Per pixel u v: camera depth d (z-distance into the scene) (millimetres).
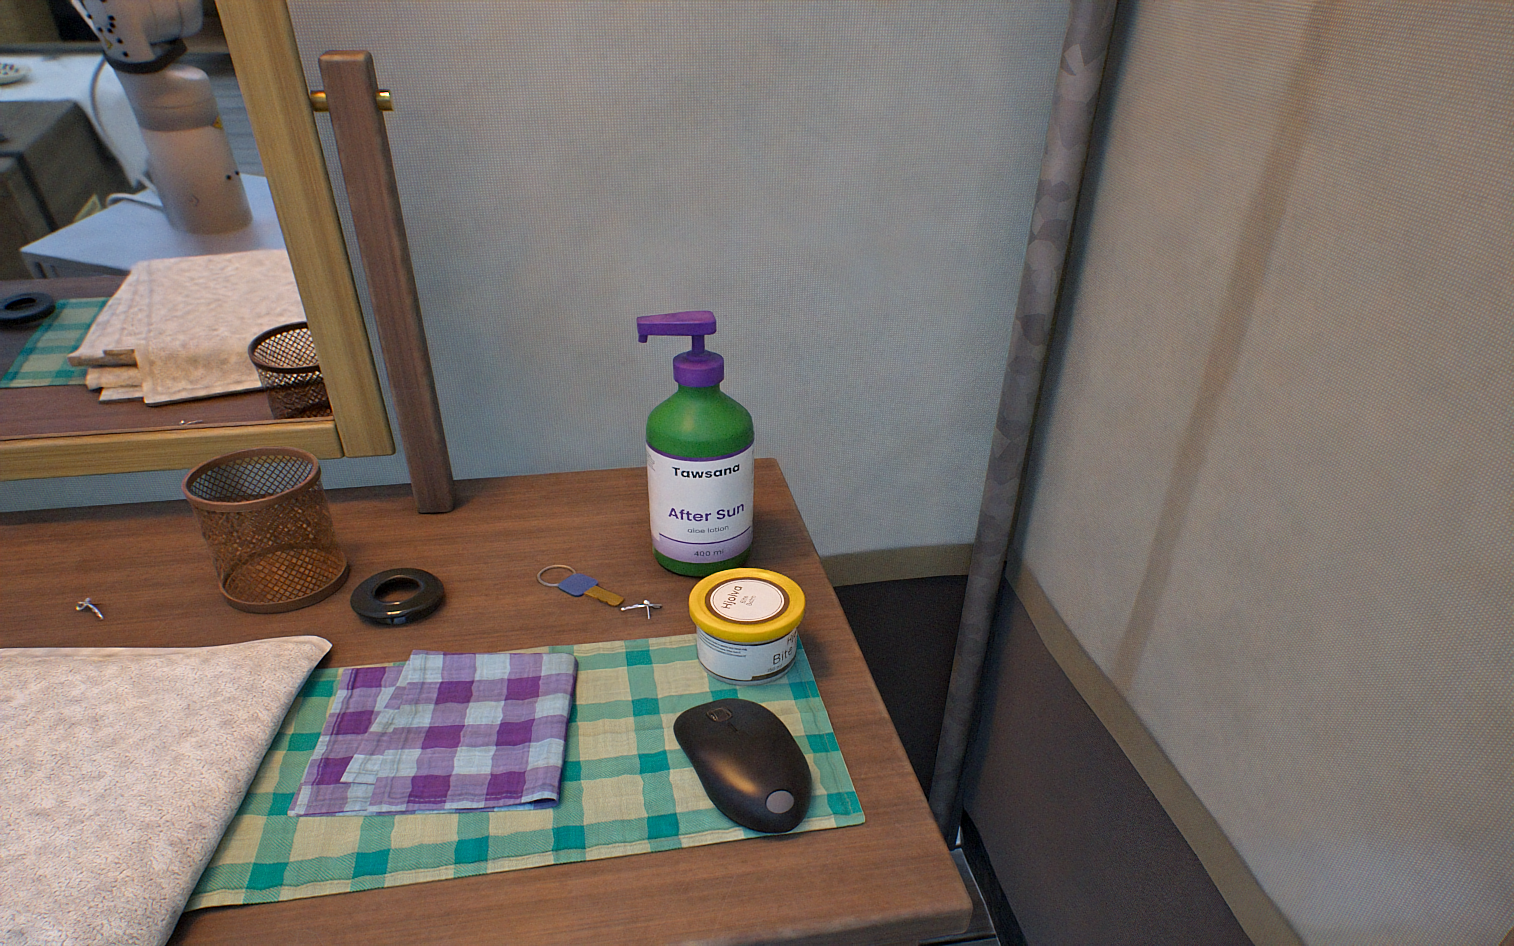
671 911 494
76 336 695
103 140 620
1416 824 566
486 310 836
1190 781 789
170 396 735
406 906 494
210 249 672
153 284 681
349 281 694
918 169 836
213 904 489
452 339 845
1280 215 630
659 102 765
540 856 519
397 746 578
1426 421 536
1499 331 488
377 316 705
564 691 613
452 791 551
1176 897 823
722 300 869
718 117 780
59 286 671
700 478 682
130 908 453
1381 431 567
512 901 498
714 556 722
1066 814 1014
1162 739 822
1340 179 577
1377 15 539
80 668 594
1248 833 721
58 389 717
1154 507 801
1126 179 785
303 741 586
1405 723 569
